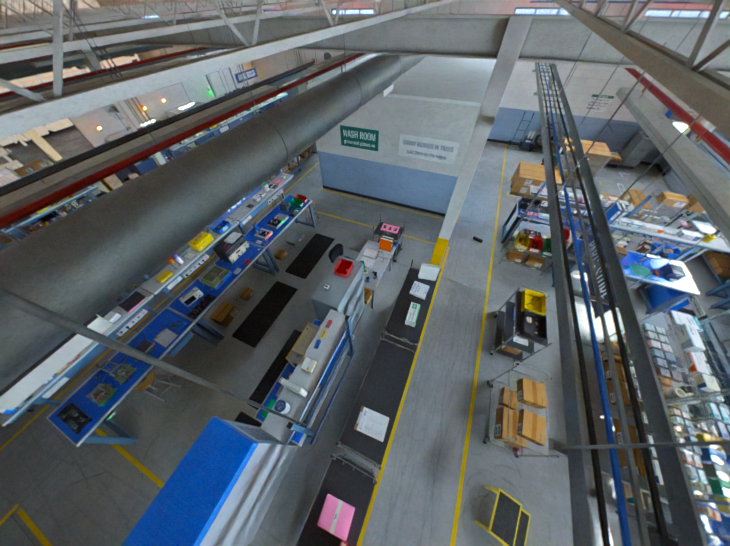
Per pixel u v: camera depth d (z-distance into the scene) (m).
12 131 0.565
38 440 3.528
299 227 6.512
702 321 3.036
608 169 8.013
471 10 7.256
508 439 2.755
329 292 3.310
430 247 5.884
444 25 2.421
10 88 0.564
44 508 3.045
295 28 2.977
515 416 3.192
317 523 1.919
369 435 2.287
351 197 7.350
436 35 2.500
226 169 1.454
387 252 4.778
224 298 5.090
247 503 2.318
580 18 1.738
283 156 1.847
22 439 3.540
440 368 4.048
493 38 2.346
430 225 6.411
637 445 0.608
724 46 0.560
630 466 0.789
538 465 3.199
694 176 1.145
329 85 2.285
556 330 4.417
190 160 1.348
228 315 4.601
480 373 3.977
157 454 3.393
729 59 1.873
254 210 4.670
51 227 0.983
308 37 1.331
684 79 0.603
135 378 3.201
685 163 1.218
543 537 2.777
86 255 0.991
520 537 2.622
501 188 7.441
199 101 9.796
